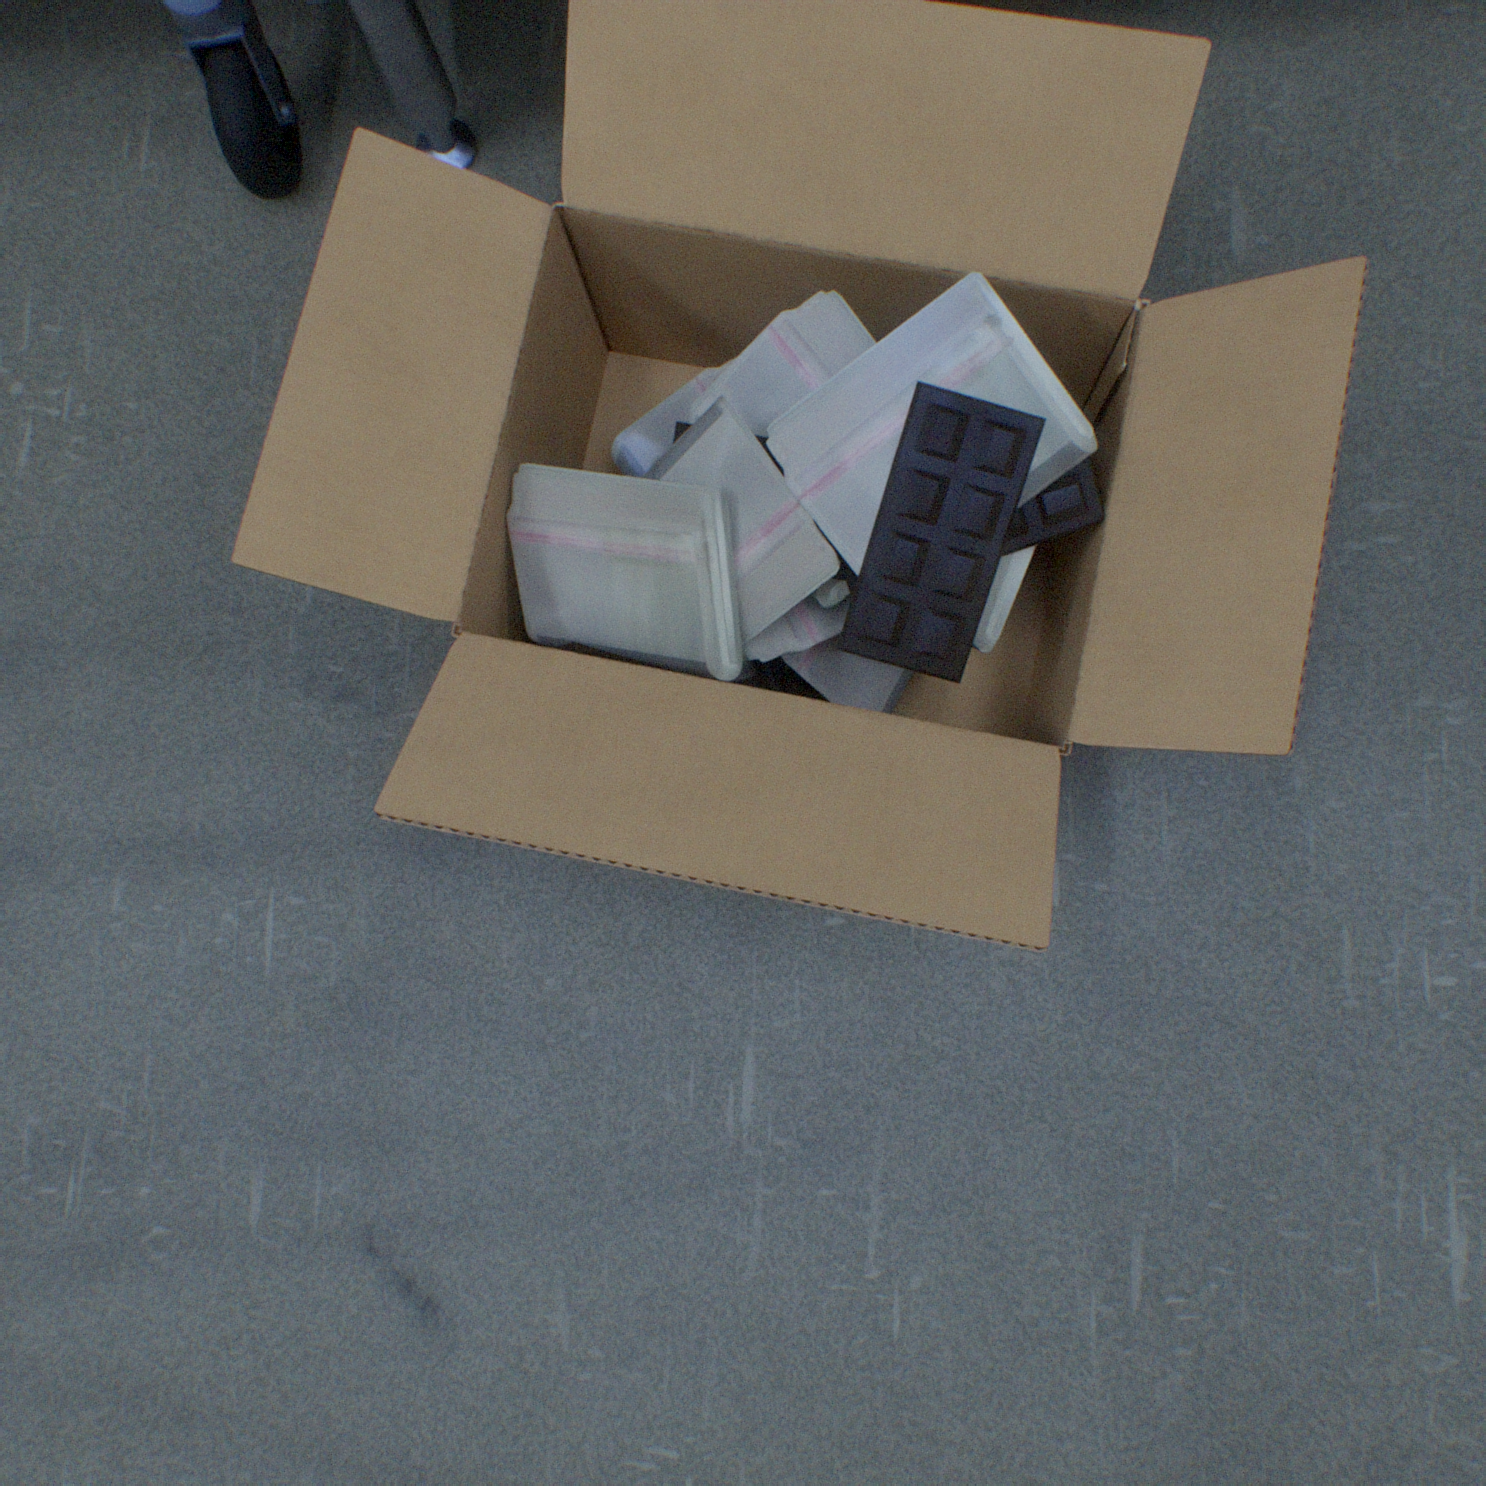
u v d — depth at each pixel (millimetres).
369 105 931
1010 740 657
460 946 848
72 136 942
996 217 677
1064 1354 793
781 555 672
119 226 930
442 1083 837
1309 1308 788
